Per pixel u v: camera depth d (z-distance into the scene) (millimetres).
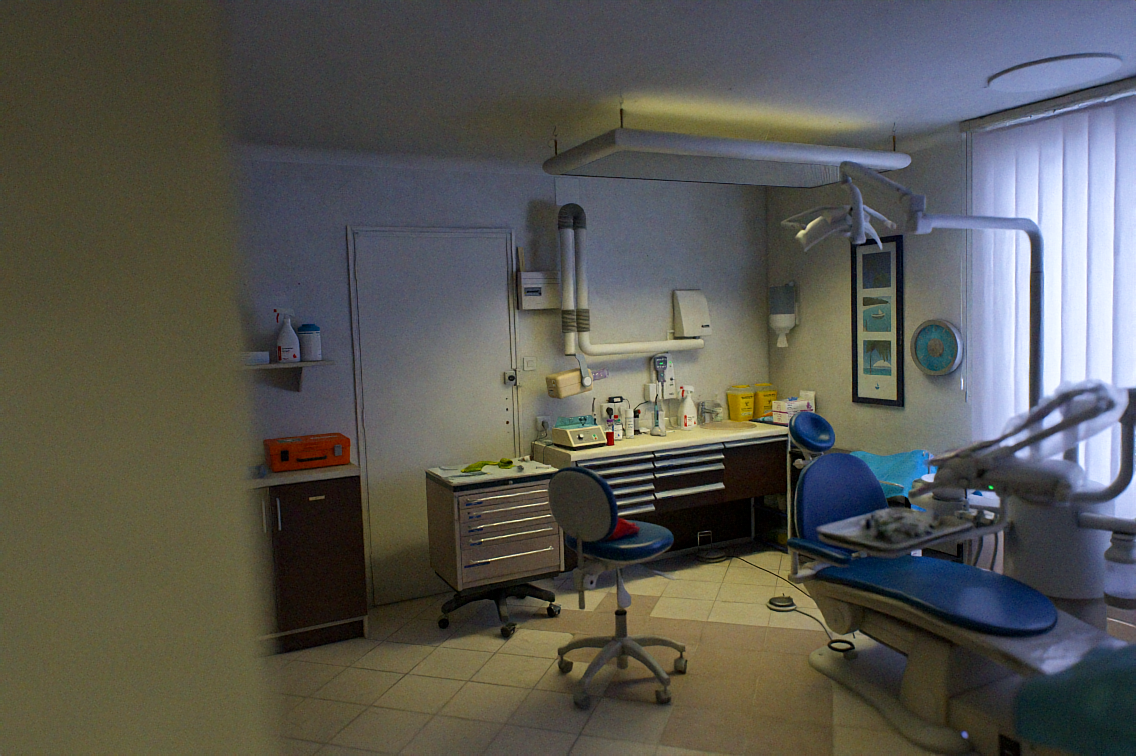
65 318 545
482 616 4197
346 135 3843
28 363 536
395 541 4424
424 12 2354
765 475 4948
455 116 3561
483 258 4577
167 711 587
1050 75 3194
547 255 4759
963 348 4200
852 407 4916
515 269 4661
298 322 4135
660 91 3279
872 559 3440
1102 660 1689
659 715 3095
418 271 4409
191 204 579
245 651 611
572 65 2899
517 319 4682
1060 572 3117
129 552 570
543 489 4045
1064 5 2482
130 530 570
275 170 4049
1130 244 3377
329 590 3845
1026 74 3167
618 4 2346
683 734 2949
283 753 2917
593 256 4900
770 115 3750
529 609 4273
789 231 5307
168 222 573
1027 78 3225
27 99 529
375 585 4385
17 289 531
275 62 2750
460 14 2379
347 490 3861
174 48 569
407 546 4456
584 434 4455
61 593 551
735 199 5369
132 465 569
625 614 3372
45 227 537
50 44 534
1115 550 2970
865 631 3288
